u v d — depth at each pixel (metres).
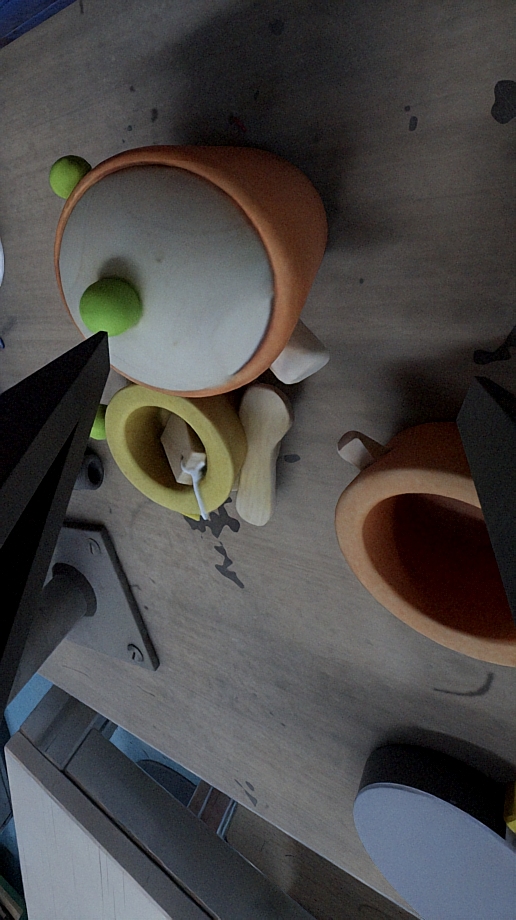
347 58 0.165
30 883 0.414
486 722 0.187
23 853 0.408
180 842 0.328
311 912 1.185
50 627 0.290
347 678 0.219
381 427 0.186
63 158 0.177
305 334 0.150
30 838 0.393
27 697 2.197
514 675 0.178
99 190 0.153
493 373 0.160
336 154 0.173
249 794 0.274
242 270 0.129
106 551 0.292
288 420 0.190
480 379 0.084
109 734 0.415
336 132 0.172
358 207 0.173
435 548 0.168
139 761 1.777
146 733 0.319
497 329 0.157
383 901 1.049
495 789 0.188
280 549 0.225
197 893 0.306
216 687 0.271
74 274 0.155
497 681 0.182
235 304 0.131
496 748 0.187
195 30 0.194
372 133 0.165
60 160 0.177
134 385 0.210
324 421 0.198
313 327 0.192
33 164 0.263
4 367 0.321
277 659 0.241
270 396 0.192
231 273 0.130
